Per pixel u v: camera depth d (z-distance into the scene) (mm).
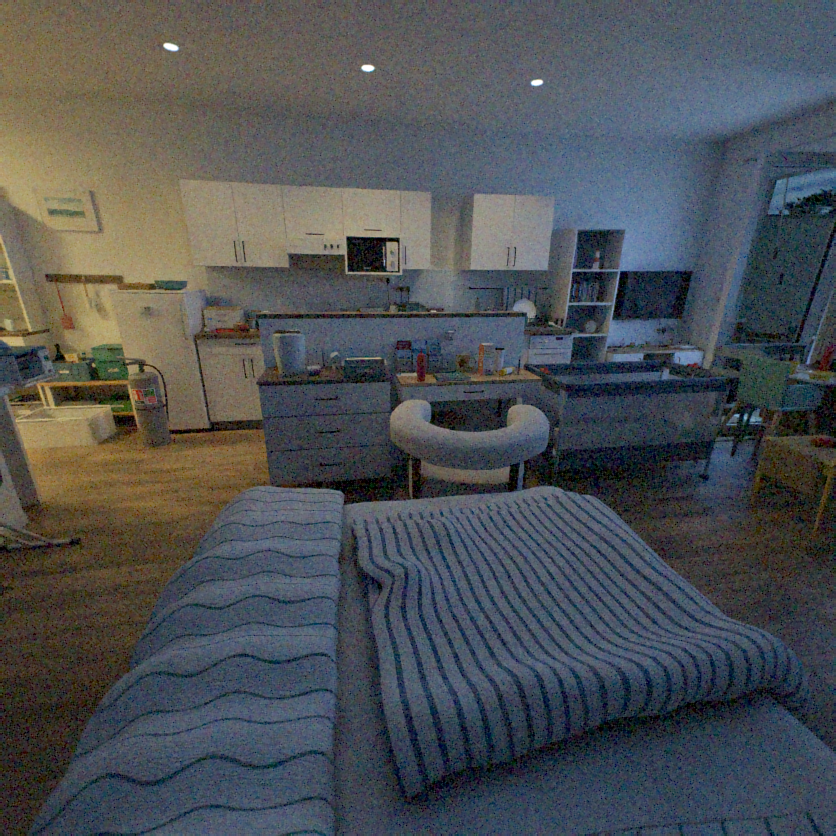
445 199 4158
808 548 2341
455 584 1197
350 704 935
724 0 2200
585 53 2672
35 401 4124
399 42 2550
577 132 4102
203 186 3518
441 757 762
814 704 1501
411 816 749
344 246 3780
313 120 3768
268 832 644
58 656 1653
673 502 2785
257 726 789
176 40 2590
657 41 2553
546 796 780
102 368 3854
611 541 1368
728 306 3544
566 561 1302
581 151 4228
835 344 3419
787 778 811
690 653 930
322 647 949
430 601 1120
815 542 2395
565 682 844
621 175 4369
